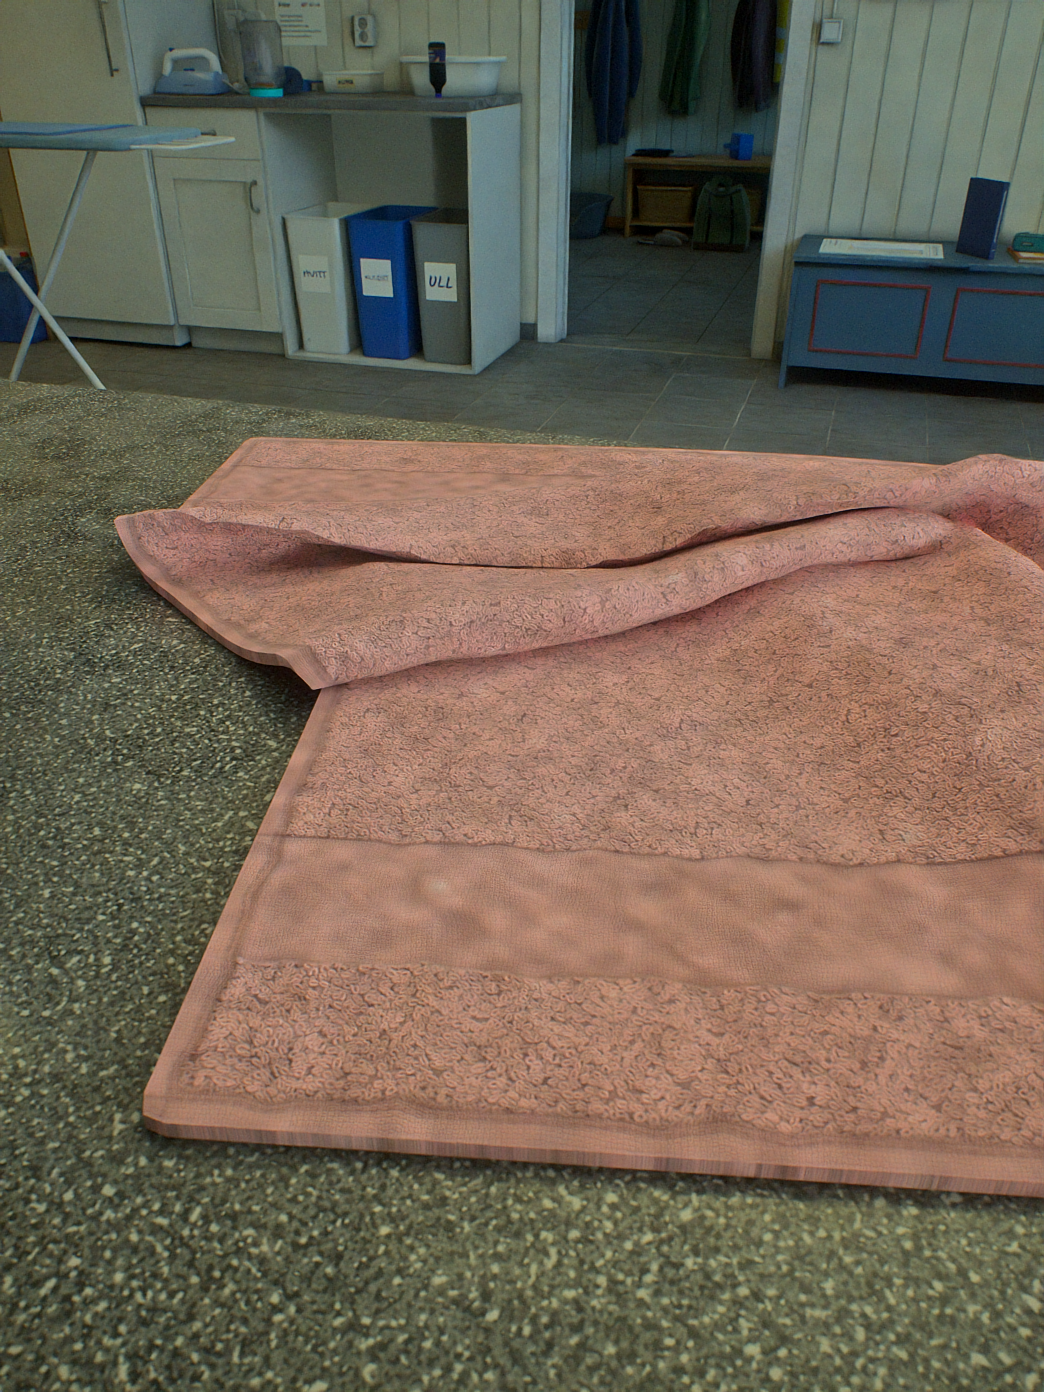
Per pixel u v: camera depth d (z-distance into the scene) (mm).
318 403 3731
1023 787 262
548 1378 162
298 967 228
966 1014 217
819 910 242
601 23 6332
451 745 298
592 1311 171
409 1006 218
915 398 3788
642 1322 169
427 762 291
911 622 327
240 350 4344
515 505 414
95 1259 178
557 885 249
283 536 385
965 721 282
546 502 417
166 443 529
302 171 4116
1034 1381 162
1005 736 276
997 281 3516
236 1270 176
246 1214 185
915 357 3700
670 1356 165
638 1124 195
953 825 261
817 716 303
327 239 3989
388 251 3944
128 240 4130
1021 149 3655
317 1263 177
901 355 3710
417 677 330
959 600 335
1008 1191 187
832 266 3640
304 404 3721
